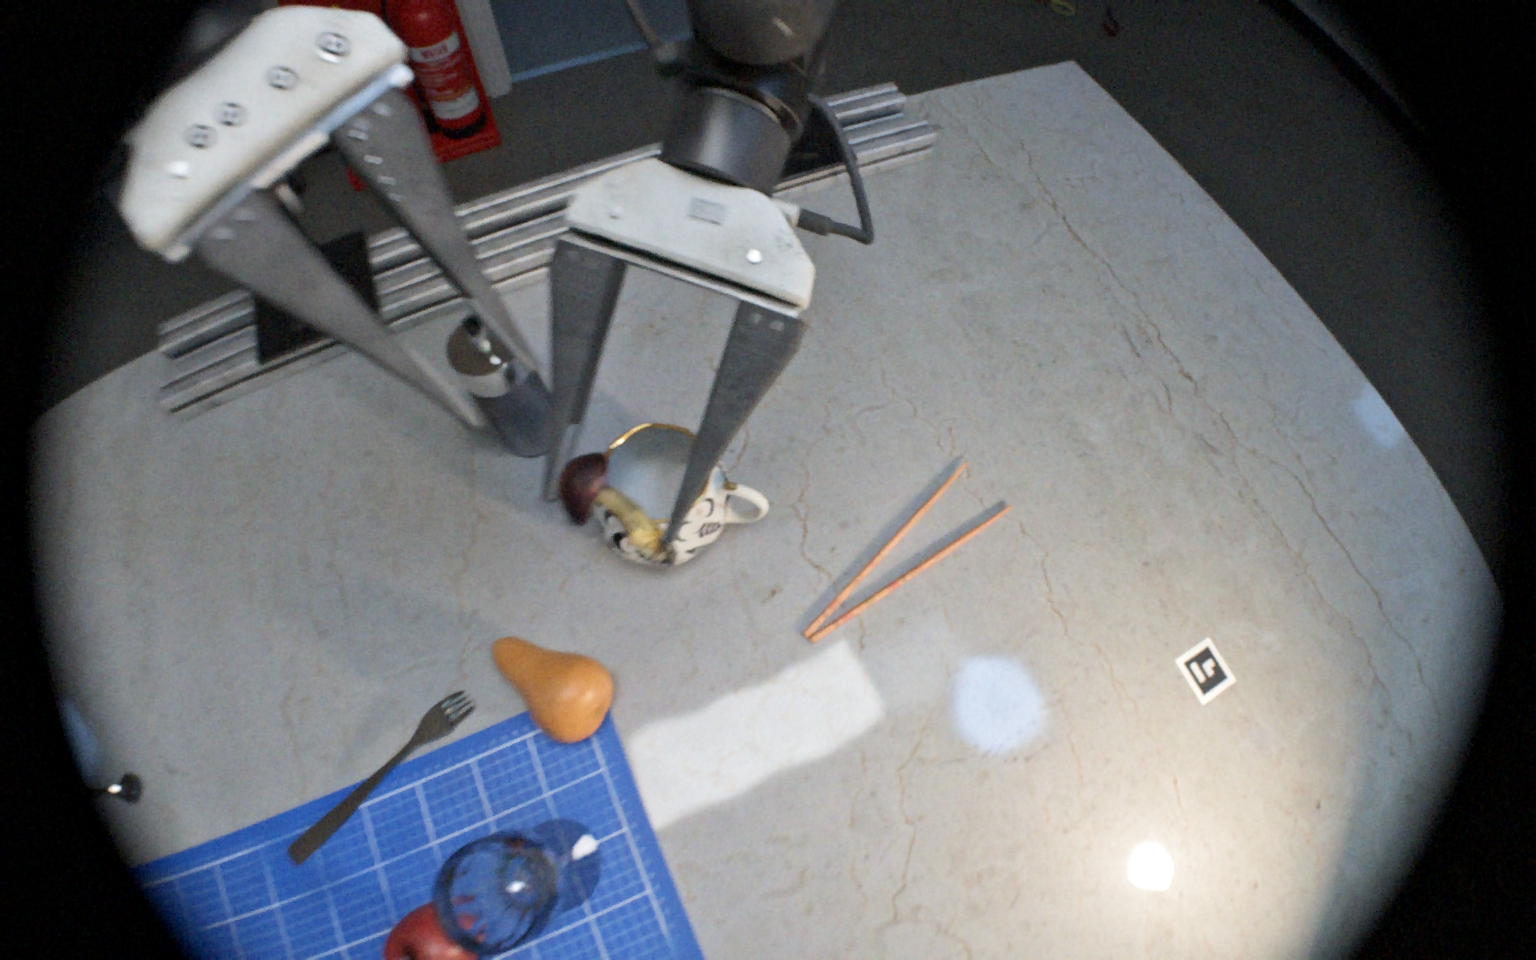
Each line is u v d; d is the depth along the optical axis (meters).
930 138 0.796
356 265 0.669
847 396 0.677
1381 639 0.588
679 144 0.258
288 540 0.589
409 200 0.225
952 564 0.606
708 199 0.265
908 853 0.506
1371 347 1.859
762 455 0.645
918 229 0.777
